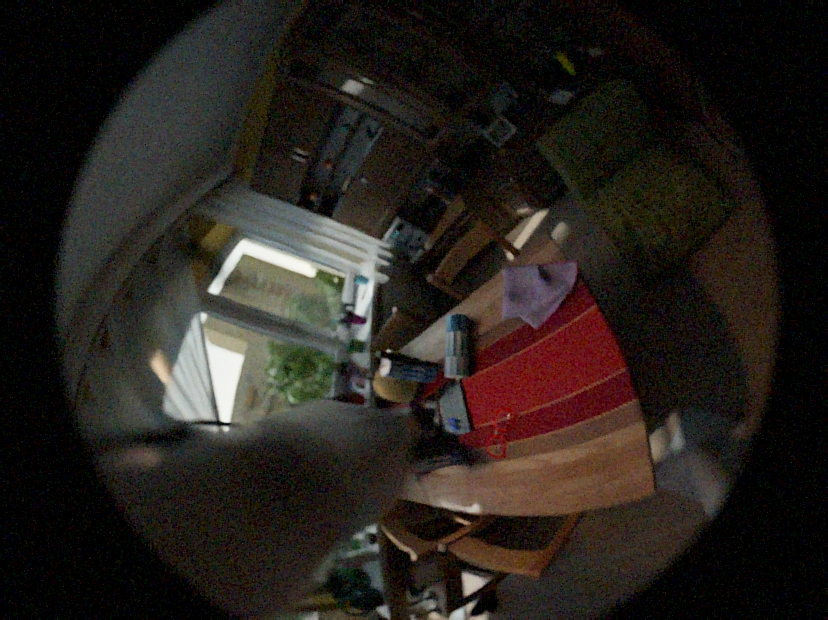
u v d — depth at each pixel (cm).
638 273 64.8
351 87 99.6
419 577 42.4
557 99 80.6
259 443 5.5
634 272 73.1
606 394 31.2
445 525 96.6
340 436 10.0
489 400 56.8
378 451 9.5
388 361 71.8
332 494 5.7
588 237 105.0
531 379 48.3
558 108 80.9
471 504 45.5
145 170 32.9
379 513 7.0
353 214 155.6
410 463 12.3
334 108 90.4
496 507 39.3
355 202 147.7
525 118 107.0
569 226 118.6
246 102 82.9
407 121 128.0
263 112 96.7
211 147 80.9
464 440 58.4
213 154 88.2
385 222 165.1
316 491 5.2
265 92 83.5
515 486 38.8
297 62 63.9
